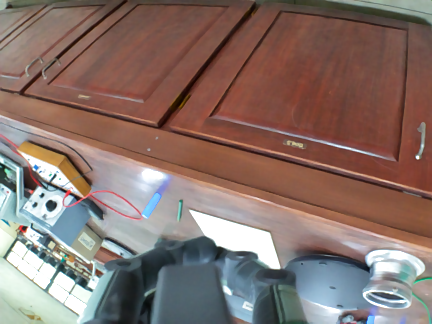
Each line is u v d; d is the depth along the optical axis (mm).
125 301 107
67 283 11850
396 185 585
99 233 1662
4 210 1320
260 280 141
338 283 683
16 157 1271
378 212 568
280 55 890
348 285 674
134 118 820
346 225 547
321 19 992
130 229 1242
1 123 991
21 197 1382
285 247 721
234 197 636
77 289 11643
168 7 1217
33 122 881
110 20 1243
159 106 830
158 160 706
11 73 1134
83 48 1125
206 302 56
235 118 762
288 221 617
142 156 721
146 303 146
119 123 835
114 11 1342
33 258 12766
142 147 766
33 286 11503
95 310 96
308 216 574
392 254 532
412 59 809
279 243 717
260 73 850
